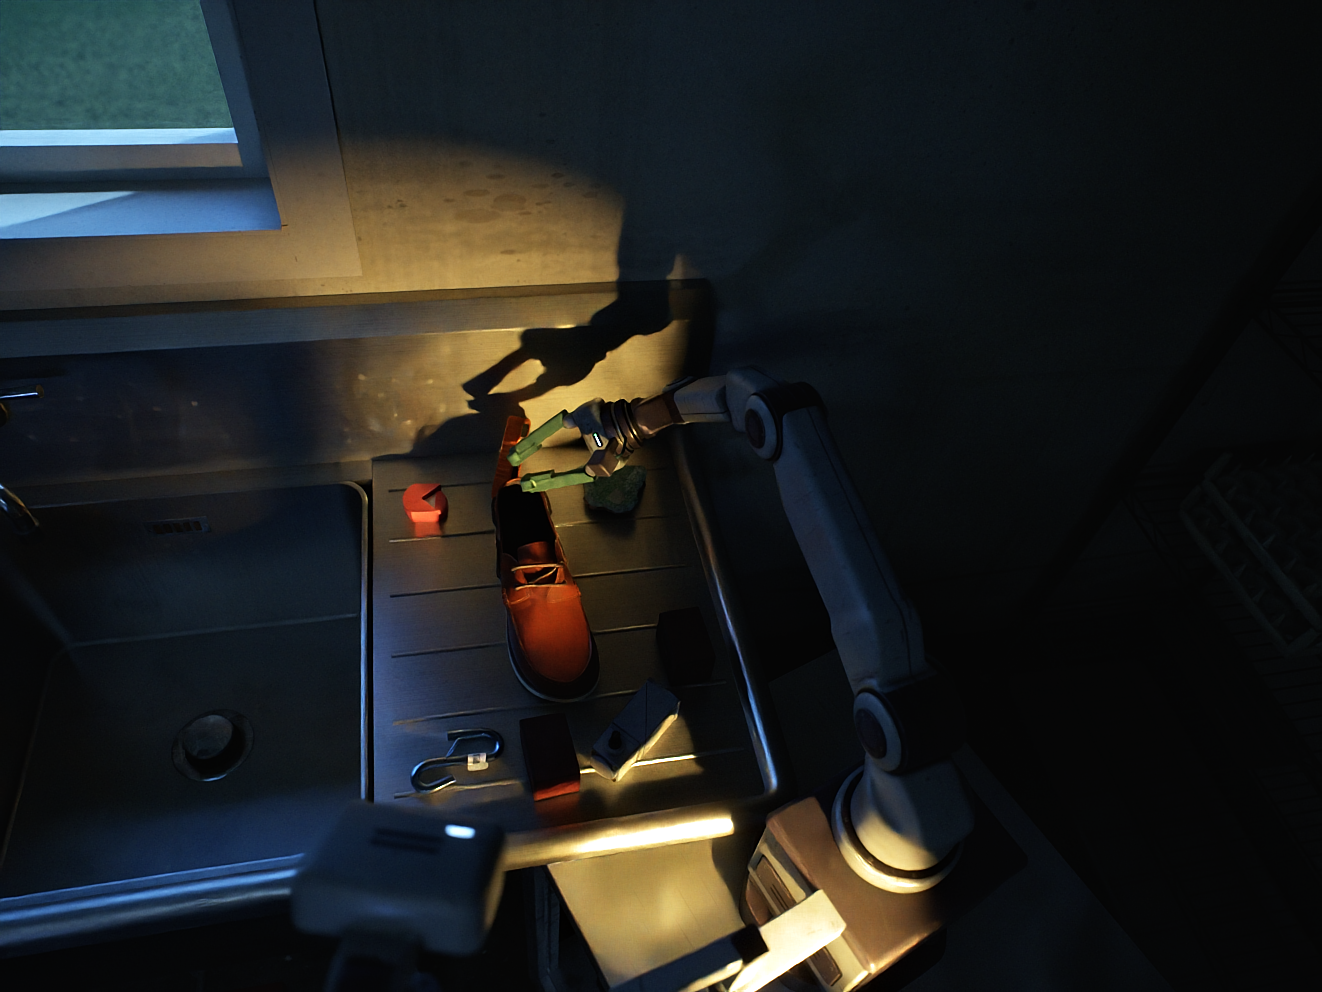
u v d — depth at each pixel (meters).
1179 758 2.120
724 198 1.142
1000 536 1.879
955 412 1.547
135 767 1.310
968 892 0.848
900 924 0.824
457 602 1.166
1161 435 1.572
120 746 1.328
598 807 1.011
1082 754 2.109
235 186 1.085
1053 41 1.060
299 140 0.980
